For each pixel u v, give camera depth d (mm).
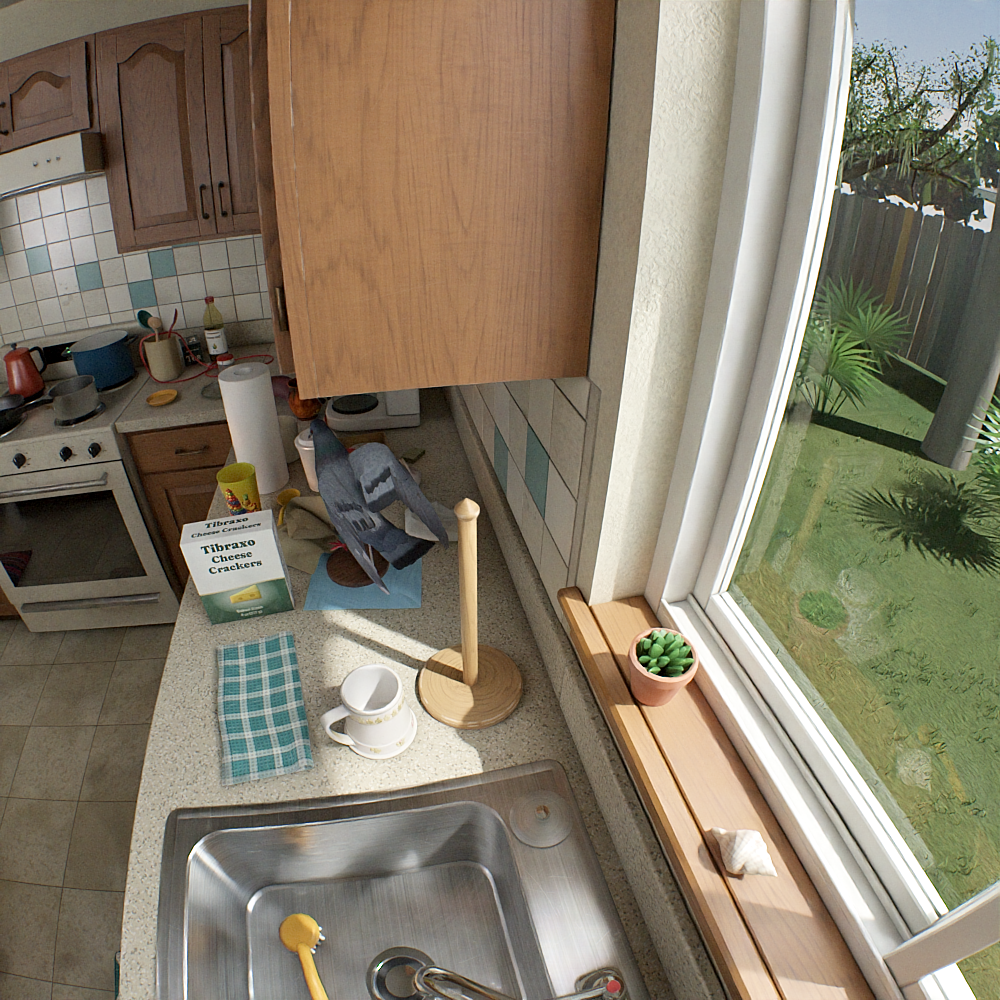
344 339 507
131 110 1264
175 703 725
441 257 489
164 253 1790
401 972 576
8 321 1697
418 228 469
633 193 441
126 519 1637
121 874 1138
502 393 981
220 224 1543
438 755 700
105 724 1552
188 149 1394
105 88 1195
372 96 397
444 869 716
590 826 618
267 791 629
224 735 684
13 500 1473
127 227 1451
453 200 463
